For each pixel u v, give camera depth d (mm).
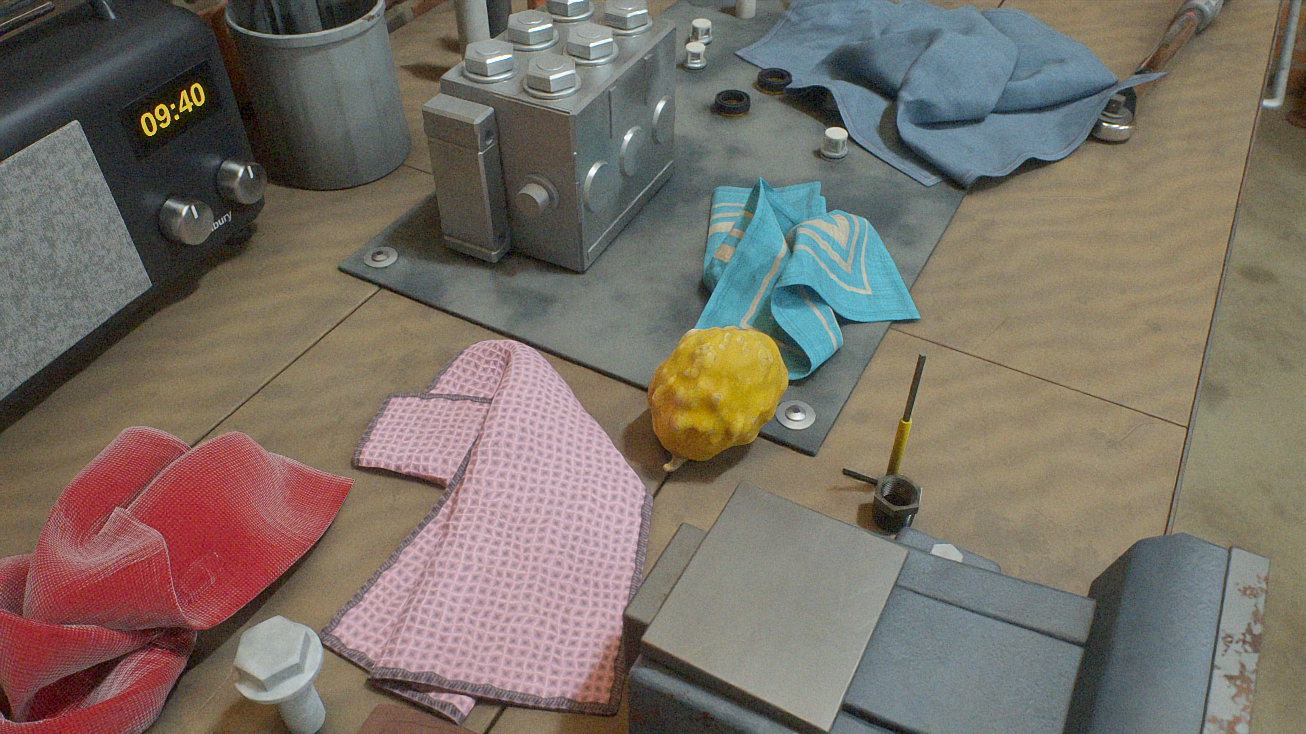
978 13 793
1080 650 322
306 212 682
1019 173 720
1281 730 1356
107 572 394
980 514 494
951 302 614
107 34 533
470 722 414
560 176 579
